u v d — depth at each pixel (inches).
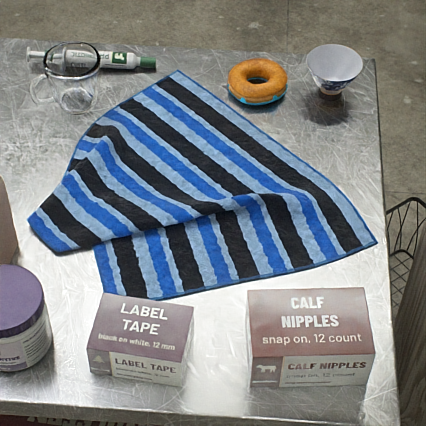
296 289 45.54
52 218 51.42
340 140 56.41
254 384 45.01
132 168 54.53
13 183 53.87
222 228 51.63
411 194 100.82
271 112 57.96
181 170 54.47
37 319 43.88
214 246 50.80
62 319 47.77
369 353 43.20
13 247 50.23
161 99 58.42
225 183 53.83
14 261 50.17
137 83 59.59
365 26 119.61
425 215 98.89
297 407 44.62
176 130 56.63
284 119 57.56
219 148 55.67
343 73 58.60
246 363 46.18
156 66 60.68
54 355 46.37
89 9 121.35
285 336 43.76
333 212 52.47
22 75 59.98
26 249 50.72
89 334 47.19
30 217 51.41
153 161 54.92
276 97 57.79
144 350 43.87
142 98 58.46
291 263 50.09
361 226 51.82
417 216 92.59
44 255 50.46
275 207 51.77
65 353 46.45
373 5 122.49
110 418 45.24
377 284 49.41
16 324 42.89
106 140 54.81
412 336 58.92
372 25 119.75
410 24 119.96
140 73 60.22
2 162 54.95
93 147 55.60
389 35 118.47
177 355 43.71
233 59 61.21
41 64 60.70
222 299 48.68
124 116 57.34
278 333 43.87
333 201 52.99
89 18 120.13
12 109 57.91
